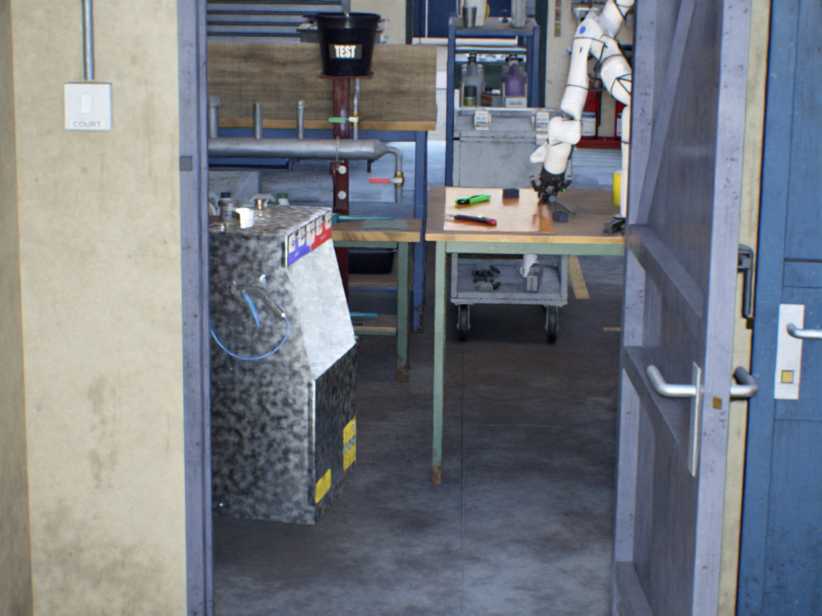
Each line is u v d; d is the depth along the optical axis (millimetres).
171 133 3524
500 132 6996
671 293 2993
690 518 2996
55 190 3556
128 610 3753
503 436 6000
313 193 10618
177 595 3742
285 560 4879
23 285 3602
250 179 10029
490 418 6200
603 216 5610
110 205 3560
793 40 3059
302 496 5136
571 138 5564
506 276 7555
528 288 7193
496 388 6570
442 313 5373
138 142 3530
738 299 3566
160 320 3610
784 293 3160
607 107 12792
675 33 3046
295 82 7126
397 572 4805
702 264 2908
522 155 7042
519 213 5628
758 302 3166
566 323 7556
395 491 5444
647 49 3404
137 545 3720
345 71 6844
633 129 3437
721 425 2708
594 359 6989
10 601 3561
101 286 3598
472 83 8899
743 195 3519
